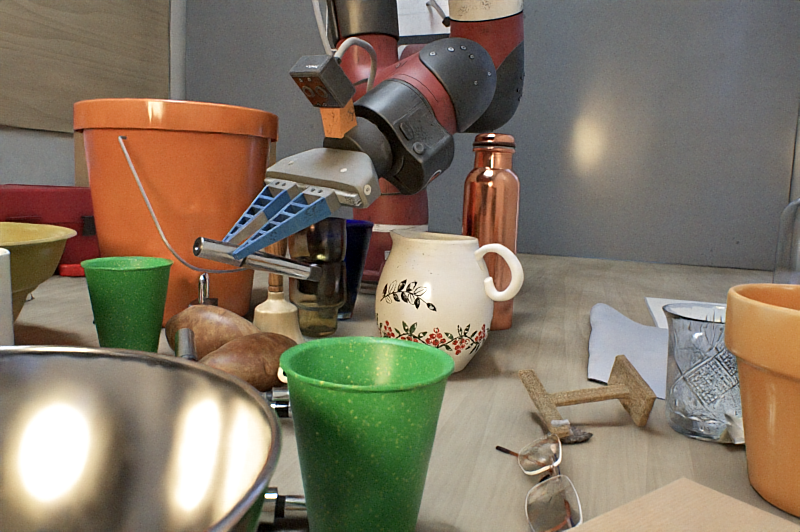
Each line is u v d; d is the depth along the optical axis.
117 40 1.808
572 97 1.726
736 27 1.573
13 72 1.493
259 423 0.221
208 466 0.245
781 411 0.353
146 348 0.588
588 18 1.689
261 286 1.090
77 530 0.254
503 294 0.597
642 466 0.427
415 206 1.062
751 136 1.590
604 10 1.673
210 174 0.737
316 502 0.286
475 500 0.374
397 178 0.605
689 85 1.625
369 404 0.262
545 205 1.783
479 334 0.608
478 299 0.599
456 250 0.597
